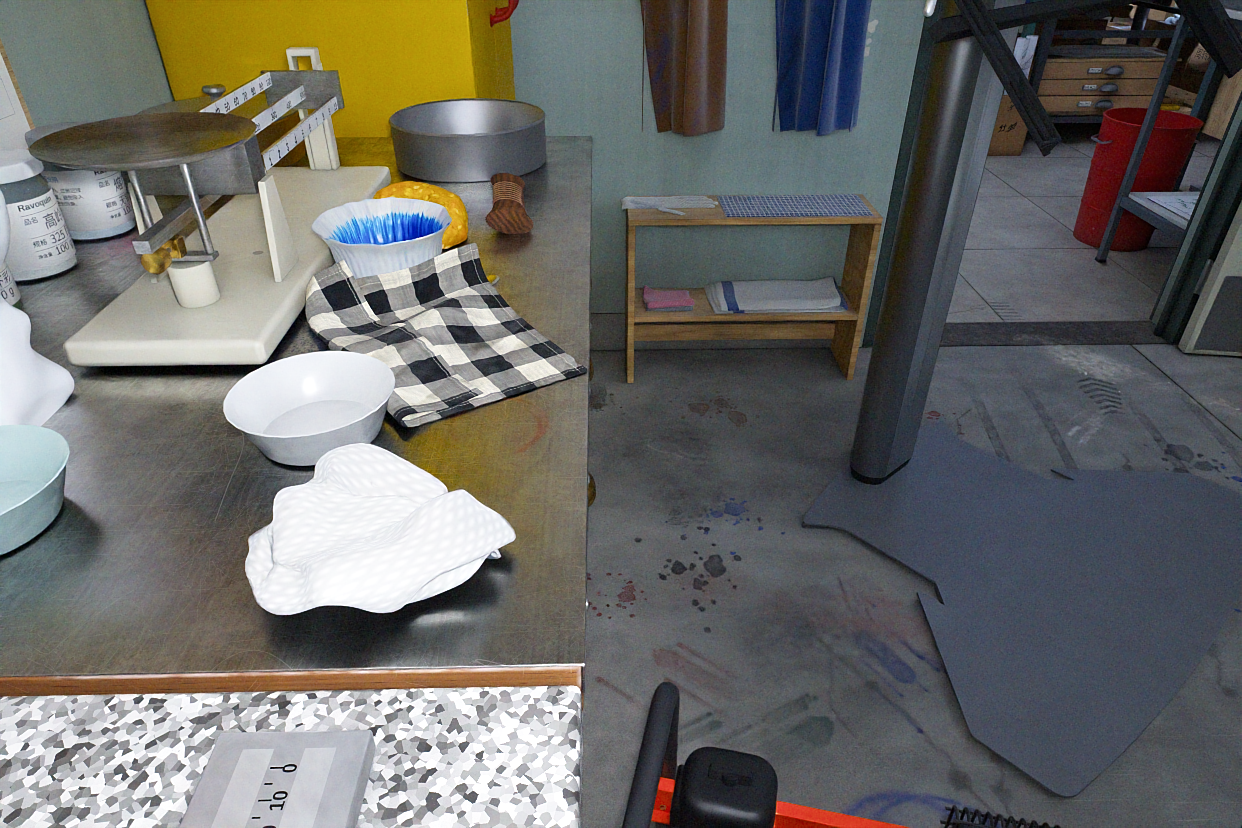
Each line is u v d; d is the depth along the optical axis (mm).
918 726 1300
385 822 321
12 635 401
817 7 1800
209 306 654
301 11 1127
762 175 2083
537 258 806
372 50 1157
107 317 638
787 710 1325
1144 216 2656
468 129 1160
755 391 2161
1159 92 2580
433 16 1135
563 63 1922
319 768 326
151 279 691
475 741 351
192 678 385
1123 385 2188
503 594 424
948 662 1386
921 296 1537
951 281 1588
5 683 384
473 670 387
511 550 452
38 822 321
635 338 2310
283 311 653
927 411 2079
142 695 372
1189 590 1528
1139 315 2545
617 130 2011
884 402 1674
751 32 1895
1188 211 2594
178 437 545
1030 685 1346
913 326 1572
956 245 1535
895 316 1572
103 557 447
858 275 2092
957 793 1204
